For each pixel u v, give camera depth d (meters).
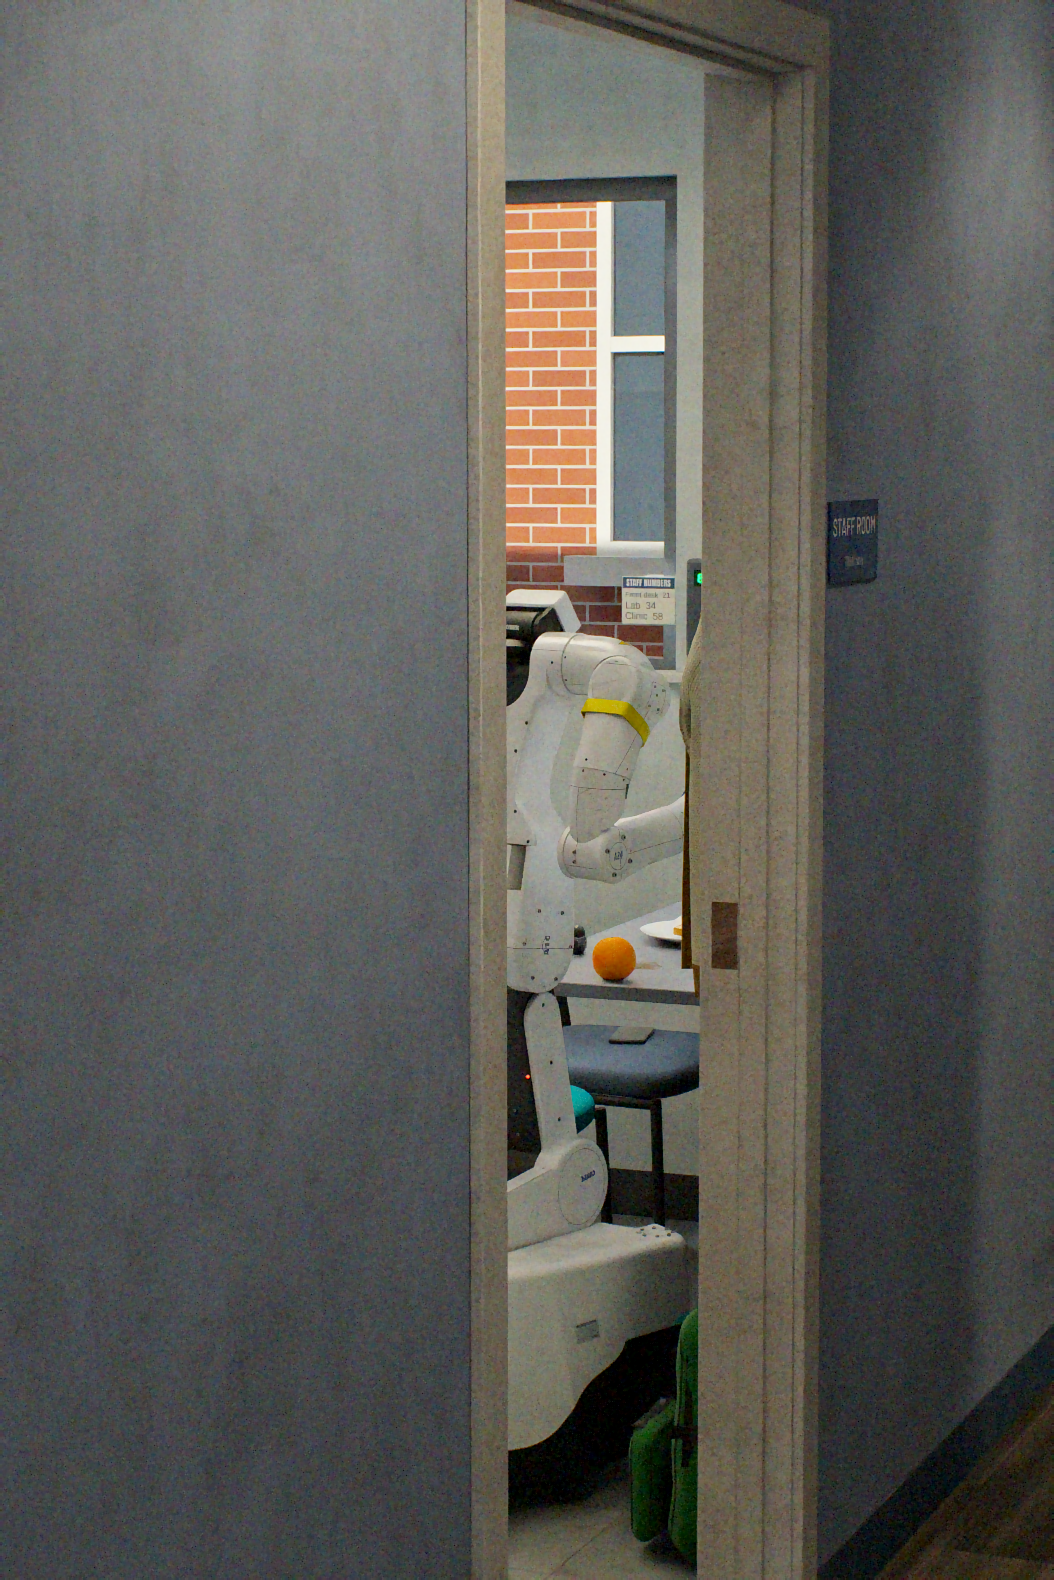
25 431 2.514
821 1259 4.507
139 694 2.693
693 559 6.791
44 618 2.550
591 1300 5.147
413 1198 3.239
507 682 5.255
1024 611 5.407
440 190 3.202
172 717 2.746
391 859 3.159
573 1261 5.142
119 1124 2.691
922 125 4.739
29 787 2.540
